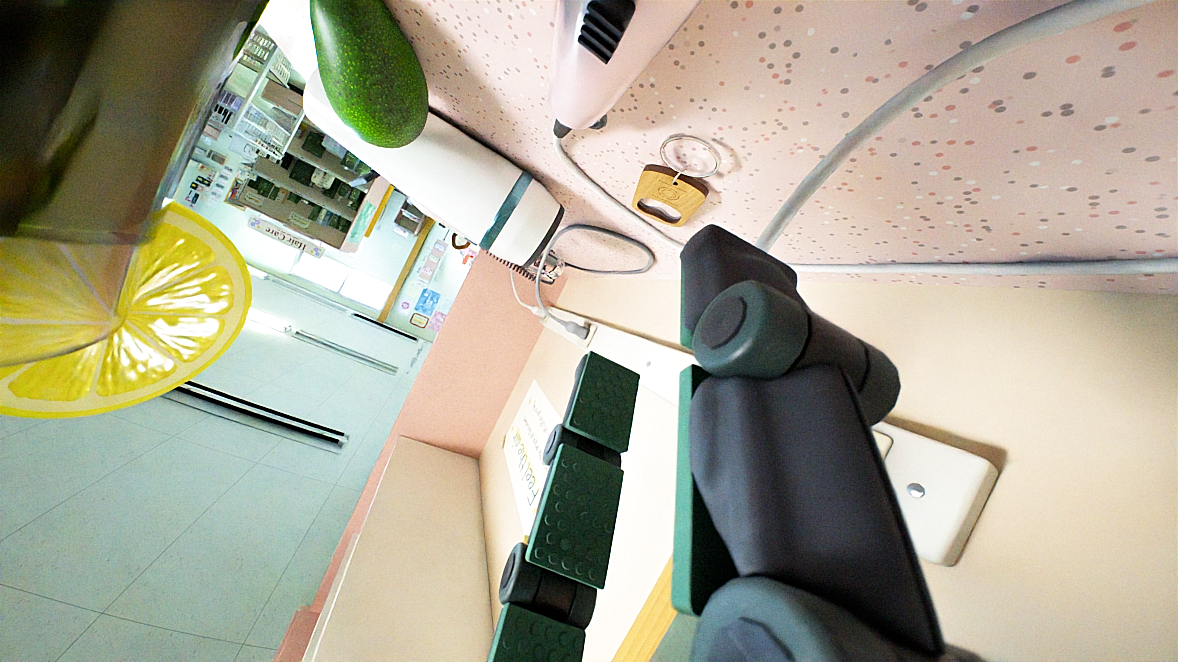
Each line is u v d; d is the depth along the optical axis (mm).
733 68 100
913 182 105
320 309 4774
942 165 93
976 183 92
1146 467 77
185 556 1076
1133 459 79
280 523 1411
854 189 121
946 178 97
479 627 350
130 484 1189
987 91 70
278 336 3225
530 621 76
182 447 1492
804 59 87
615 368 123
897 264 147
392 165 220
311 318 4216
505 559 406
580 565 81
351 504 1728
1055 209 84
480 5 121
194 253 67
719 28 90
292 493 1598
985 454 111
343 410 2567
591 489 93
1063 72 57
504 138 224
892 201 117
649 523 239
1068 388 98
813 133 108
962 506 101
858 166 111
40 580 764
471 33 138
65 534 905
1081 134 65
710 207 186
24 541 814
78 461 1138
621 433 108
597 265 468
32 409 50
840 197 129
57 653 661
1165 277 80
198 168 4632
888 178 109
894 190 112
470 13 127
